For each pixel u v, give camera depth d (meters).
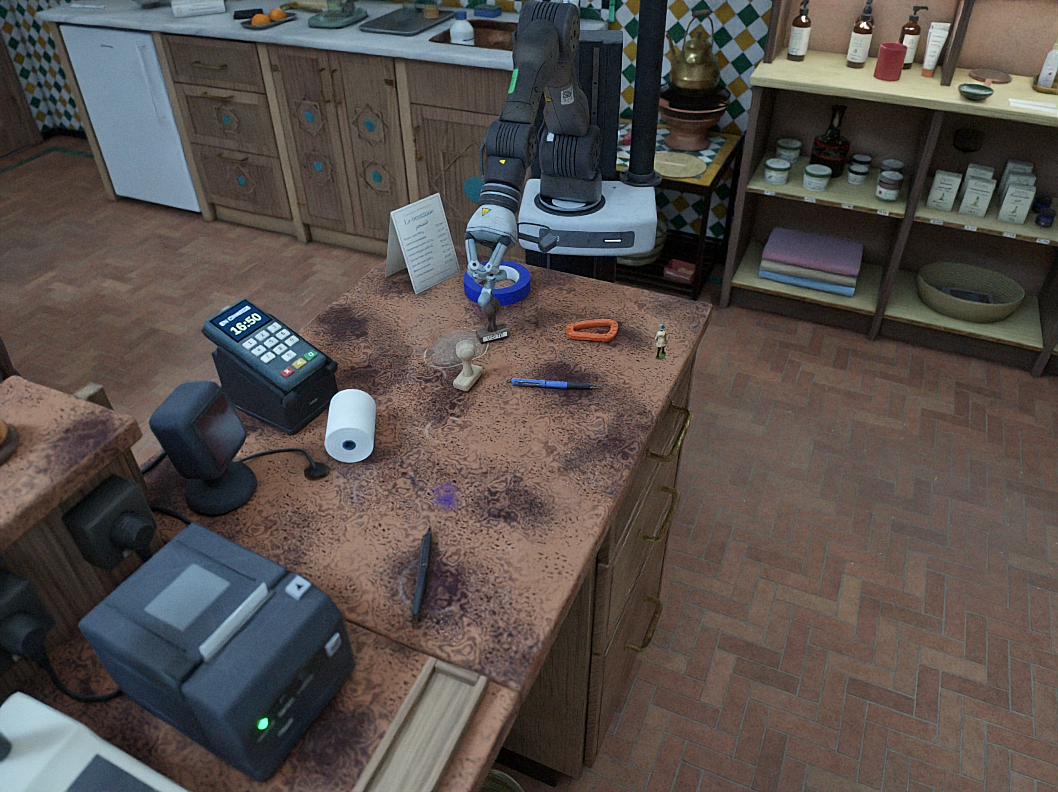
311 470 1.023
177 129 3.403
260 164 3.301
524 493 0.988
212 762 0.720
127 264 3.348
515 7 3.034
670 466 1.439
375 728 0.746
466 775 0.710
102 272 3.300
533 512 0.963
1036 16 2.352
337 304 1.343
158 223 3.653
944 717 1.699
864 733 1.677
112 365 2.771
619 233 1.523
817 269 2.829
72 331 2.948
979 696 1.736
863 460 2.345
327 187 3.227
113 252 3.437
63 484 0.740
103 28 3.246
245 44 2.972
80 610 0.840
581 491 0.990
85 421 0.799
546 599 0.862
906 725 1.687
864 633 1.873
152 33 3.131
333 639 0.727
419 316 1.310
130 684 0.719
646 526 1.354
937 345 2.776
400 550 0.918
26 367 2.770
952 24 2.460
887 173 2.571
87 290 3.183
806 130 2.844
